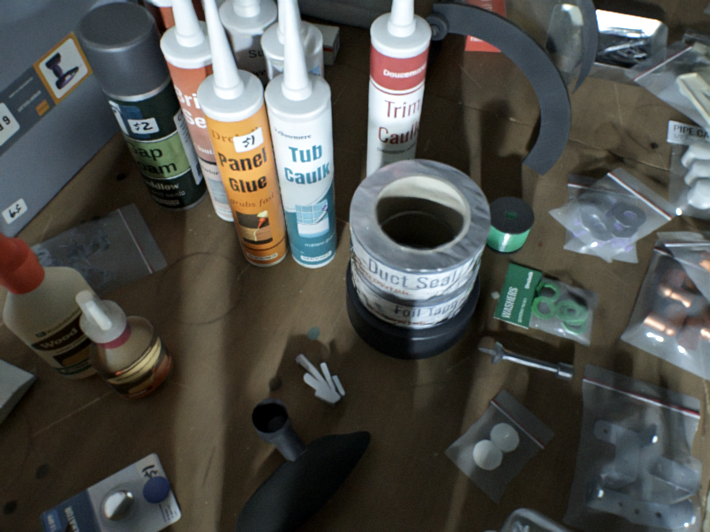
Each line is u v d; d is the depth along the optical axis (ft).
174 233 2.117
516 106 2.467
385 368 1.848
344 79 2.550
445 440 1.730
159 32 1.792
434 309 1.646
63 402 1.786
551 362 1.862
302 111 1.444
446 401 1.792
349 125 2.405
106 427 1.747
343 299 1.977
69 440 1.726
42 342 1.590
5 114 1.862
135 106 1.742
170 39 1.580
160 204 2.156
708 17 2.777
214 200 2.078
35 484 1.662
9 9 1.755
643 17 2.778
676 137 2.367
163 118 1.816
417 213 1.776
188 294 1.985
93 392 1.803
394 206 1.737
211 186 2.003
